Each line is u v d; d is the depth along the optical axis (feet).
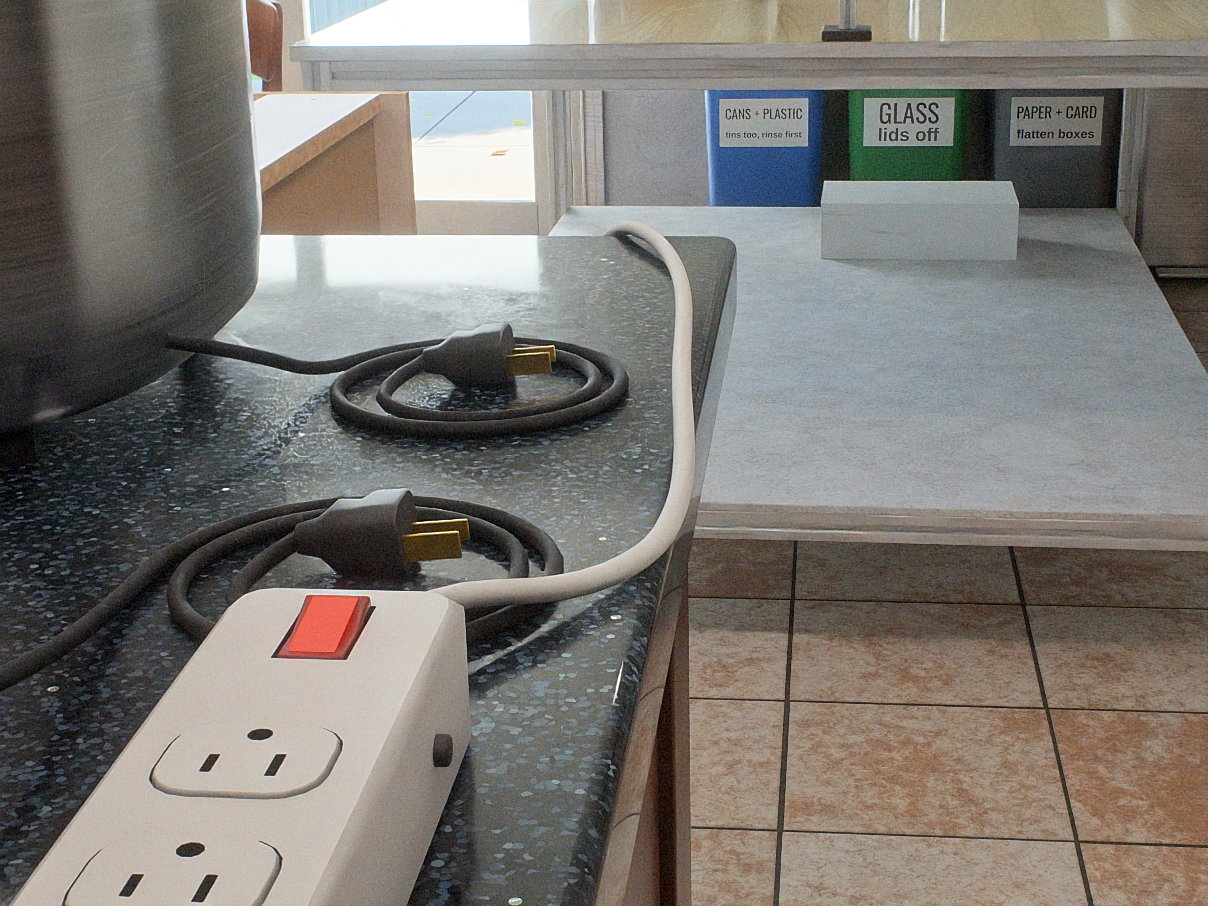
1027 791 7.418
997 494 8.330
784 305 11.425
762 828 7.207
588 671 1.581
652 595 1.740
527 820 1.355
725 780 7.555
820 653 8.635
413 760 1.258
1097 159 14.172
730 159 14.477
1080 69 7.549
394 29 8.335
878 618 8.980
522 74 7.846
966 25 7.987
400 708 1.262
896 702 8.164
